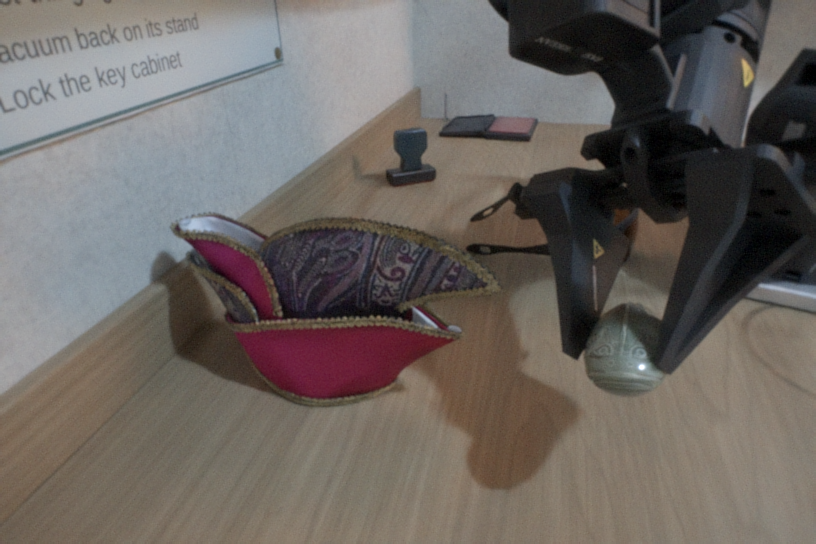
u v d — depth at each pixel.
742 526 0.227
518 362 0.328
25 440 0.244
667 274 0.417
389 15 0.725
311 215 0.522
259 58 0.419
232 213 0.411
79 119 0.266
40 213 0.253
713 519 0.230
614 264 0.266
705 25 0.233
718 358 0.326
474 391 0.307
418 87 0.882
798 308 0.368
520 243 0.473
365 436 0.279
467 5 0.806
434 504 0.242
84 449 0.276
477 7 0.803
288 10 0.460
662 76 0.221
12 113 0.232
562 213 0.249
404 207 0.554
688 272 0.198
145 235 0.323
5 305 0.241
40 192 0.252
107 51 0.278
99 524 0.237
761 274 0.207
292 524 0.235
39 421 0.250
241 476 0.258
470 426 0.283
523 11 0.205
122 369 0.299
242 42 0.395
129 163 0.304
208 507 0.243
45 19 0.242
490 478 0.253
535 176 0.276
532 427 0.281
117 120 0.292
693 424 0.279
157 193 0.329
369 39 0.660
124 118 0.297
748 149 0.181
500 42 0.818
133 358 0.307
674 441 0.269
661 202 0.233
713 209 0.194
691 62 0.228
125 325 0.298
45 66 0.245
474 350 0.340
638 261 0.437
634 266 0.430
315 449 0.272
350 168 0.610
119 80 0.287
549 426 0.281
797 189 0.186
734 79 0.226
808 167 0.189
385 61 0.730
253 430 0.285
